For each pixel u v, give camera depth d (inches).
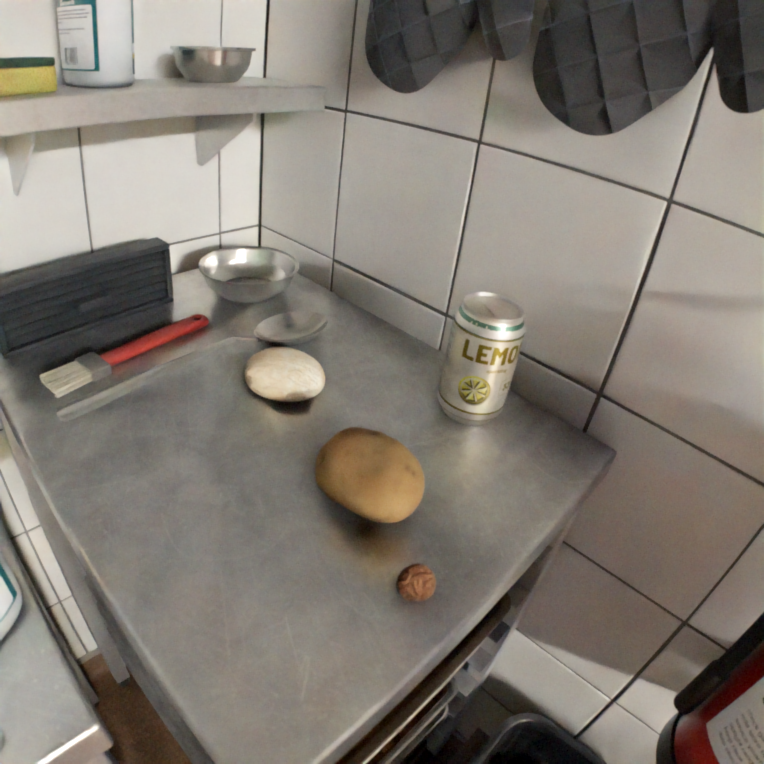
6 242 21.74
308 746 9.79
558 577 24.58
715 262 15.38
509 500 16.60
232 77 21.59
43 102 15.32
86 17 16.40
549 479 17.61
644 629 21.74
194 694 10.40
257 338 22.14
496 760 29.27
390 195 24.25
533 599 26.27
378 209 25.08
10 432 23.22
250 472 16.44
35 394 18.23
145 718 37.04
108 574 12.60
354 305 27.09
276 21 25.38
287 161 28.57
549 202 18.90
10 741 8.78
